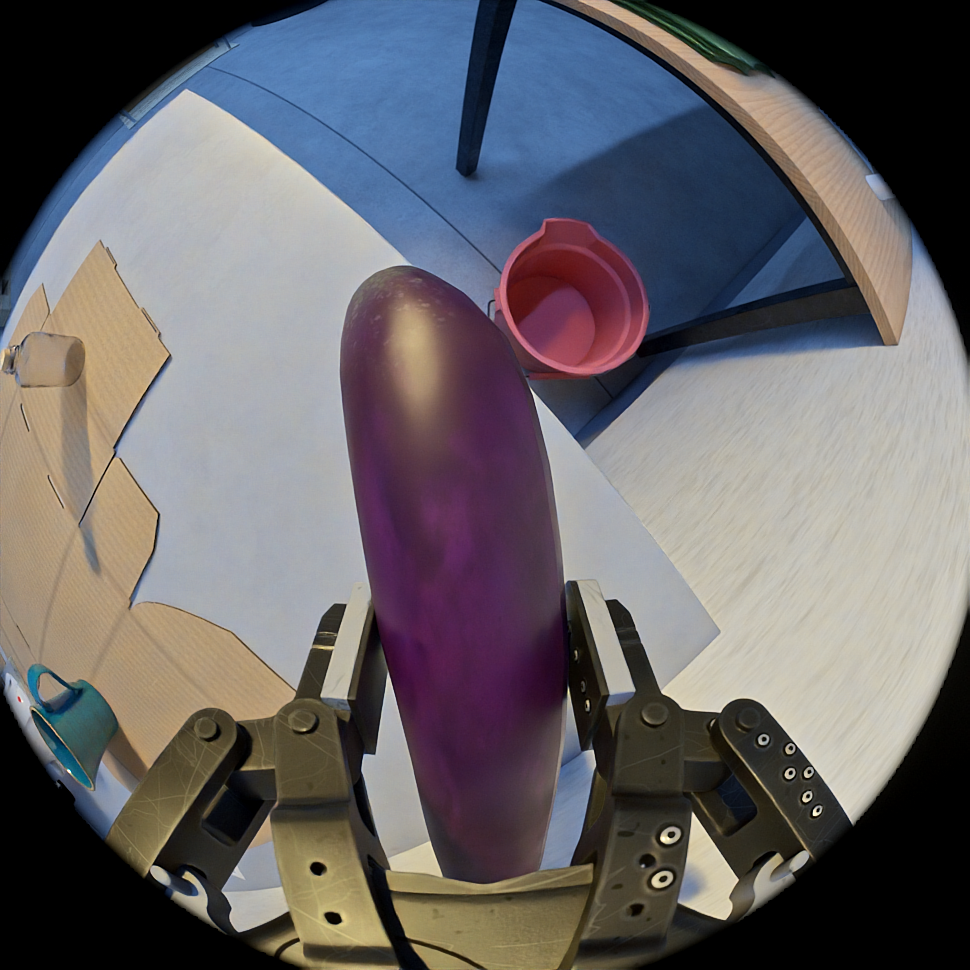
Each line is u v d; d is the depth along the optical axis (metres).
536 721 0.083
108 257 0.204
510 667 0.080
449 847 0.086
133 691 0.257
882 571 0.185
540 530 0.086
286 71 0.804
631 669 0.080
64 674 0.249
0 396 0.201
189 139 0.196
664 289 1.031
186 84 0.720
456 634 0.079
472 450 0.080
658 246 1.011
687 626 0.285
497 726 0.079
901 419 0.233
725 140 0.955
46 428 0.218
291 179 0.217
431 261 0.979
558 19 0.816
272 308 0.231
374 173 0.925
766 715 0.058
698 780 0.061
